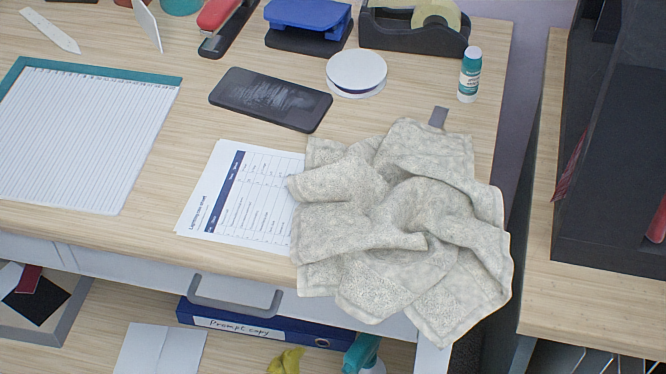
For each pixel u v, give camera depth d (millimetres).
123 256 937
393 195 843
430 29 1036
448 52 1058
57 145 963
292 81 1041
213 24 1034
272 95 1011
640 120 675
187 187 925
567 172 799
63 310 1423
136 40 1100
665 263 807
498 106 1006
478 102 1011
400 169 894
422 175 879
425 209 849
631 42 618
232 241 870
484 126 983
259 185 922
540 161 944
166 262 880
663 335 791
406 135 933
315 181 876
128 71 1043
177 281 952
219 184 924
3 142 968
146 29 1099
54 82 1037
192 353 1357
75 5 1154
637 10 596
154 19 1037
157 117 992
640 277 836
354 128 984
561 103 1008
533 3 1111
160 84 1033
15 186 921
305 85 1036
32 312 1418
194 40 1099
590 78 971
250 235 875
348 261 813
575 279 835
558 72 1046
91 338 1388
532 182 934
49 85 1034
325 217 851
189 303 1385
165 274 946
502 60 1063
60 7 1151
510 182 1398
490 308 819
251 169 939
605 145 705
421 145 937
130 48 1089
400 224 852
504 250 832
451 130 979
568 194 786
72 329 1400
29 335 1359
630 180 731
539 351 1142
